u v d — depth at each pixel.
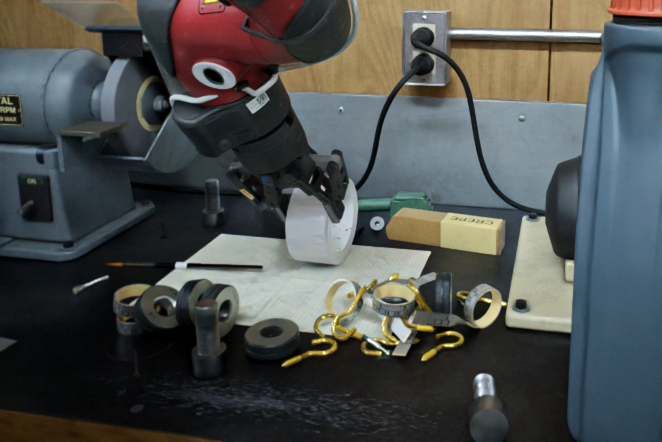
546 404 0.547
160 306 0.676
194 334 0.649
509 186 0.989
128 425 0.519
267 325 0.636
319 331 0.644
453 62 0.857
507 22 0.961
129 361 0.604
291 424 0.521
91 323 0.668
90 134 0.714
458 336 0.641
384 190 1.026
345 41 0.556
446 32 0.929
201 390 0.563
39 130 0.803
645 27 0.423
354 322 0.671
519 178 0.984
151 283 0.754
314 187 0.721
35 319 0.675
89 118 0.824
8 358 0.607
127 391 0.561
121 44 0.779
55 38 1.102
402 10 0.986
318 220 0.756
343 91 1.025
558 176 0.734
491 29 0.951
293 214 0.764
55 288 0.741
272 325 0.637
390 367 0.597
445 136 0.993
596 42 0.929
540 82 0.967
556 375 0.587
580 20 0.941
